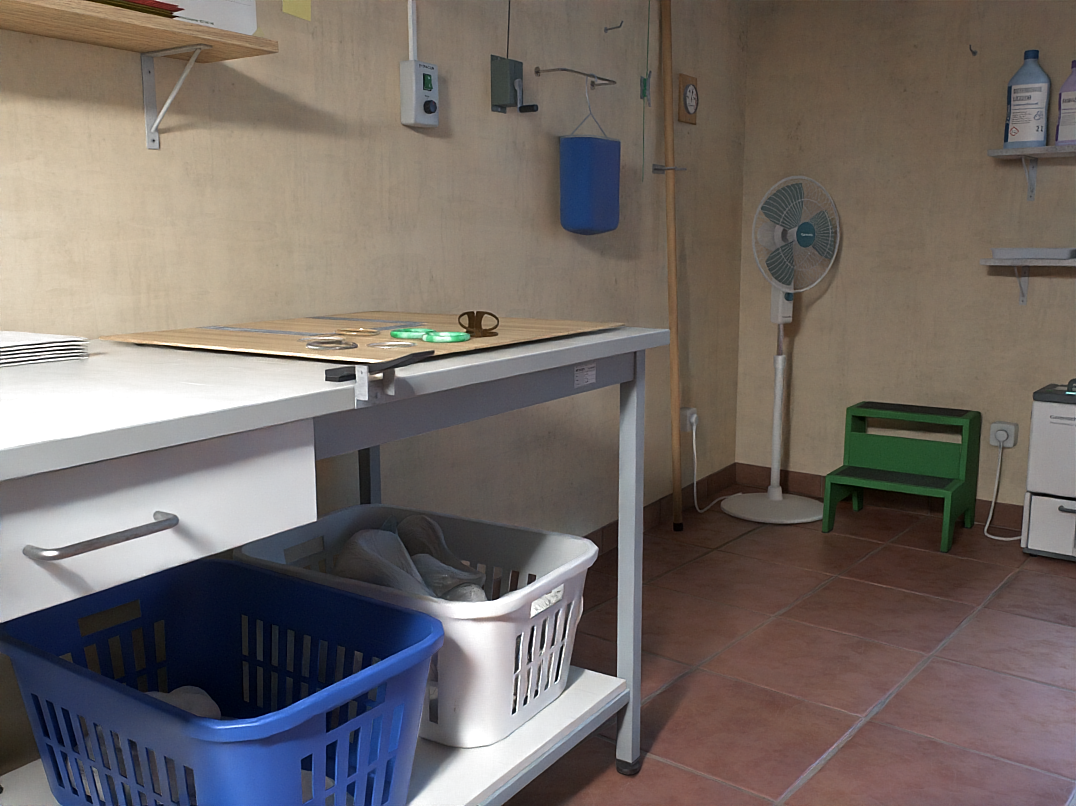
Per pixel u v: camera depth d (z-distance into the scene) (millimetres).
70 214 1654
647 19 3250
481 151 2572
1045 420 3161
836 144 3782
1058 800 1852
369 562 1682
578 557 1768
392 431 1265
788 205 3508
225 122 1898
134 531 900
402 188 2331
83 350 1400
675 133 3491
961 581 3027
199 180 1860
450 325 1763
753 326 4096
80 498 892
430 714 1679
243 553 1796
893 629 2659
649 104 3245
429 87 2298
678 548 3356
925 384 3692
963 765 1975
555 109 2843
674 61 3437
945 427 3667
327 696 1243
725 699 2260
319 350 1379
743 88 3957
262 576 1699
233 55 1760
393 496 2401
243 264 1963
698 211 3706
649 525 3571
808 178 3581
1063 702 2241
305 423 1114
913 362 3709
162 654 1884
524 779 1608
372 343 1444
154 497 957
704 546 3376
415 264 2394
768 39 3895
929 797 1863
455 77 2458
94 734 1354
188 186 1841
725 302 3995
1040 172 3362
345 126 2161
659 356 3540
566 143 2777
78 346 1393
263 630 1699
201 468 1000
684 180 3584
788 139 3898
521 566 1945
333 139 2135
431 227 2431
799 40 3819
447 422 1358
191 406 1003
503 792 1559
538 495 2948
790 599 2881
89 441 873
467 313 1576
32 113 1586
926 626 2678
